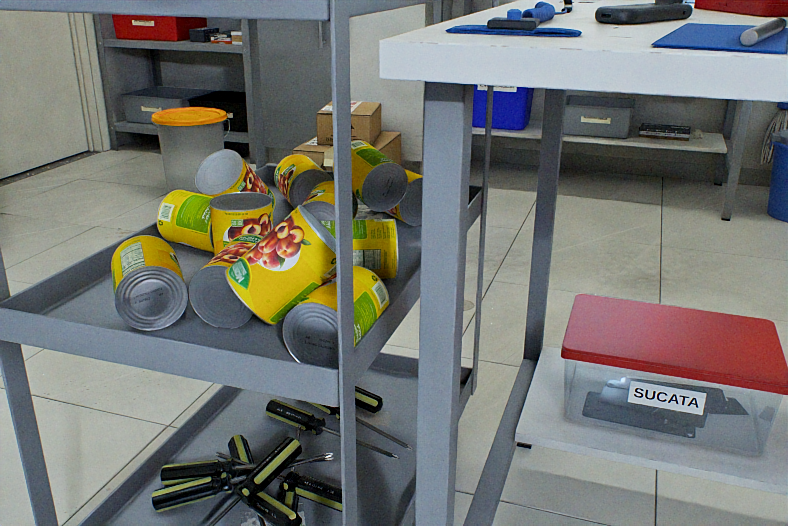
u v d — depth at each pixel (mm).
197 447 1178
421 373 616
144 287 796
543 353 1310
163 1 592
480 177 3101
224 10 578
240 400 1303
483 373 1641
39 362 1674
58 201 2766
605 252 2319
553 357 1297
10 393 830
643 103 3037
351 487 734
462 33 527
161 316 815
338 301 641
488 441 1411
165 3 592
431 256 574
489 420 1475
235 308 811
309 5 554
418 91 2911
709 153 3024
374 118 2741
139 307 802
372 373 1390
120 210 2674
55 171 3151
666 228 2530
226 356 704
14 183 2979
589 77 451
